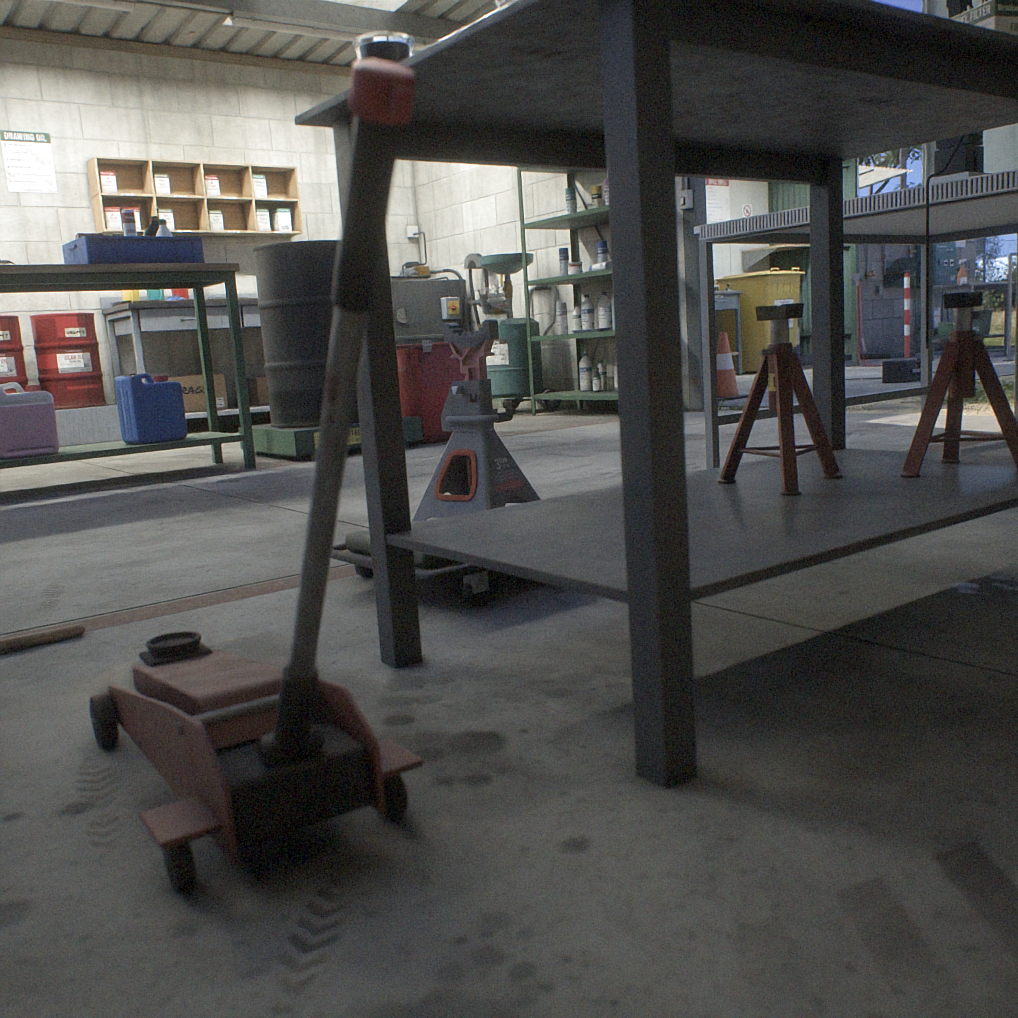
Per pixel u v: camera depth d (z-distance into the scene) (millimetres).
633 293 1011
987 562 1969
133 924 890
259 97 7380
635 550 1067
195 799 981
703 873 912
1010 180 2306
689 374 6071
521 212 6417
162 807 968
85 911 917
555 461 4065
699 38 1016
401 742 1263
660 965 783
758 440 4330
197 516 3239
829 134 1822
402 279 7448
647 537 1049
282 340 4828
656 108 983
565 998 752
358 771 988
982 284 10230
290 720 930
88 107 6697
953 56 1284
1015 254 9364
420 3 6755
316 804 966
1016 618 1601
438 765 1186
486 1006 747
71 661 1712
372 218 662
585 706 1344
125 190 6875
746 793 1062
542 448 4587
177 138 7059
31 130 6507
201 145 7162
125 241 4194
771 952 790
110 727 1290
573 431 5322
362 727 1002
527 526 1512
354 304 695
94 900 935
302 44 7242
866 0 1098
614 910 862
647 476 1035
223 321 6730
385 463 1511
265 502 3453
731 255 10797
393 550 1533
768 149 1935
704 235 3061
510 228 7272
